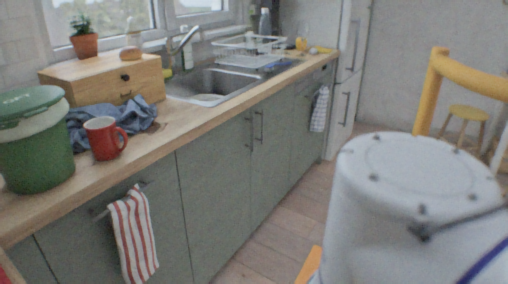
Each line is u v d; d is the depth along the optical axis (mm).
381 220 245
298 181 2203
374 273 255
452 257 206
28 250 616
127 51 1030
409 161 287
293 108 1647
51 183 649
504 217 216
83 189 658
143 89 1067
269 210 1741
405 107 2796
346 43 1937
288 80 1406
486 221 213
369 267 261
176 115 1019
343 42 1943
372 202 247
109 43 1311
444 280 202
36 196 630
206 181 1126
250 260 1579
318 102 1830
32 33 989
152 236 871
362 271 271
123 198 769
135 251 819
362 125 3033
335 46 1986
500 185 2034
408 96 2740
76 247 722
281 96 1480
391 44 2651
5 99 600
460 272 196
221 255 1384
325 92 1837
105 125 788
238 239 1492
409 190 246
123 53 1031
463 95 2445
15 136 558
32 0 964
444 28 2337
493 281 178
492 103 2321
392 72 2744
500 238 197
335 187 307
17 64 975
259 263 1559
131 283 848
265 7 1963
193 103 1115
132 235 796
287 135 1675
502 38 2095
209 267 1318
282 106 1520
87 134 725
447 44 2371
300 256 1591
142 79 1052
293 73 1457
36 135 588
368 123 3070
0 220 558
